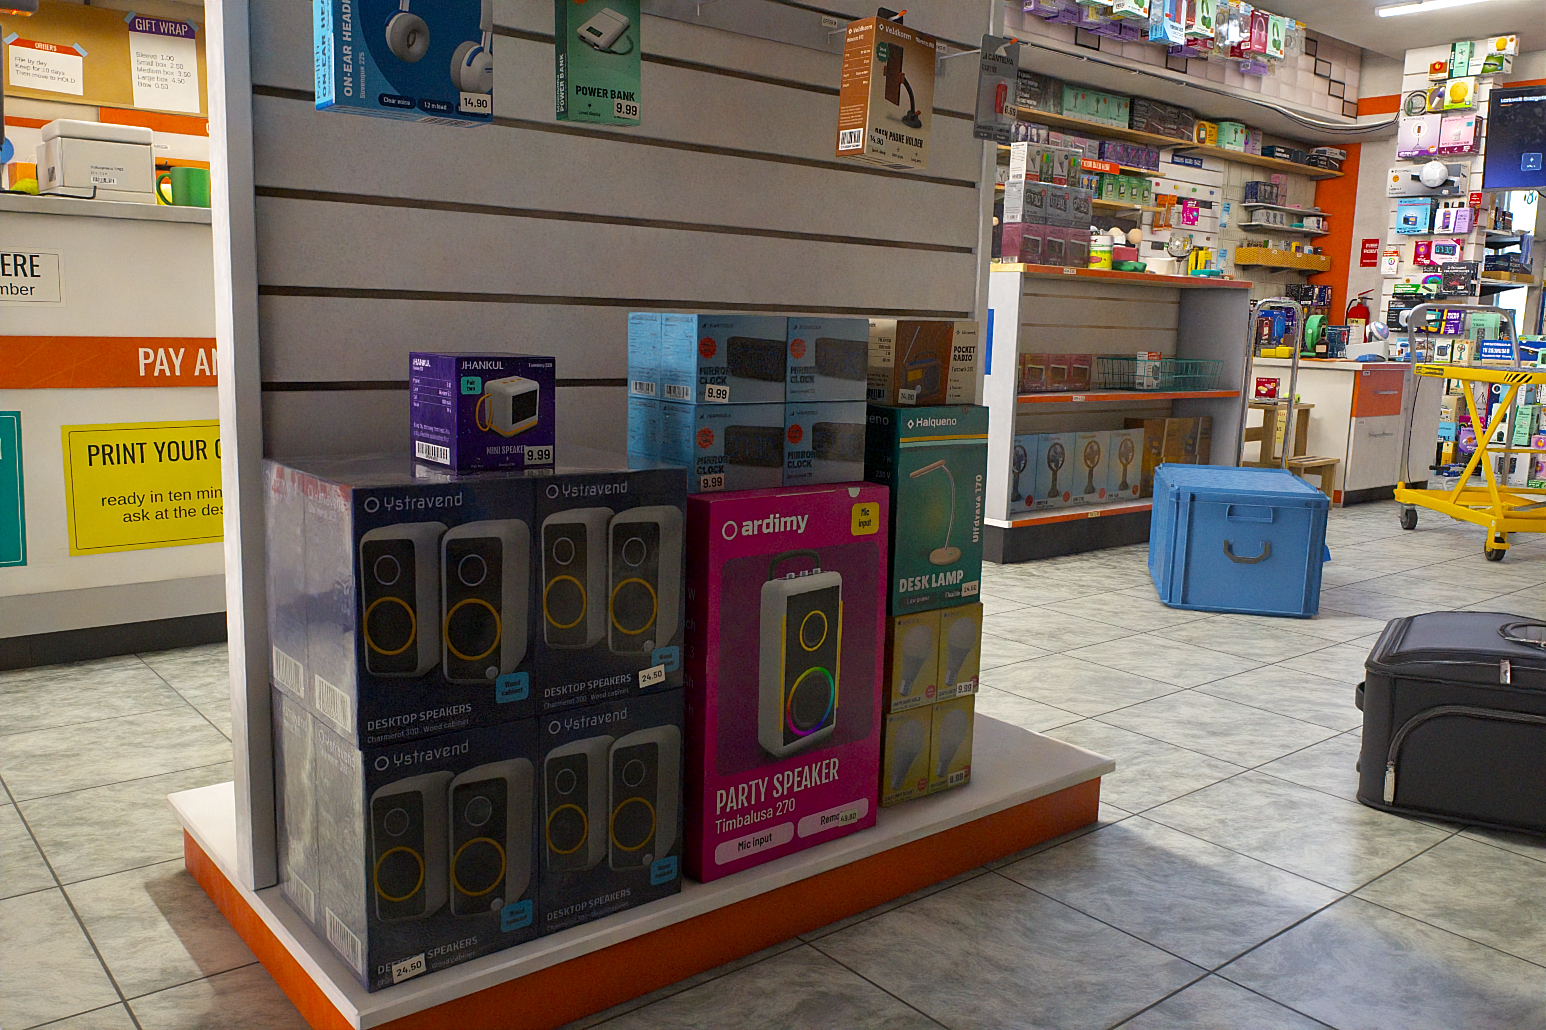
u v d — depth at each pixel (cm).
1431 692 191.1
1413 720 192.5
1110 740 226.4
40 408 240.2
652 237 158.4
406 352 139.8
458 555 116.8
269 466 126.5
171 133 430.8
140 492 253.6
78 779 192.9
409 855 117.9
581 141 150.1
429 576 115.2
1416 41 724.1
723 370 139.9
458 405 121.6
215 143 126.2
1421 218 734.6
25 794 186.4
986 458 169.4
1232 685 263.8
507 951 125.9
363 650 112.2
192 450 258.9
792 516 143.3
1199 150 806.0
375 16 118.0
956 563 168.5
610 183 153.4
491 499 118.1
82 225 240.4
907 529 161.5
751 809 145.4
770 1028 131.5
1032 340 422.5
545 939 128.6
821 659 149.6
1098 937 153.3
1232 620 322.8
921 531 163.2
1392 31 702.3
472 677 119.5
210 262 256.1
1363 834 187.2
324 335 133.8
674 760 136.7
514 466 126.3
